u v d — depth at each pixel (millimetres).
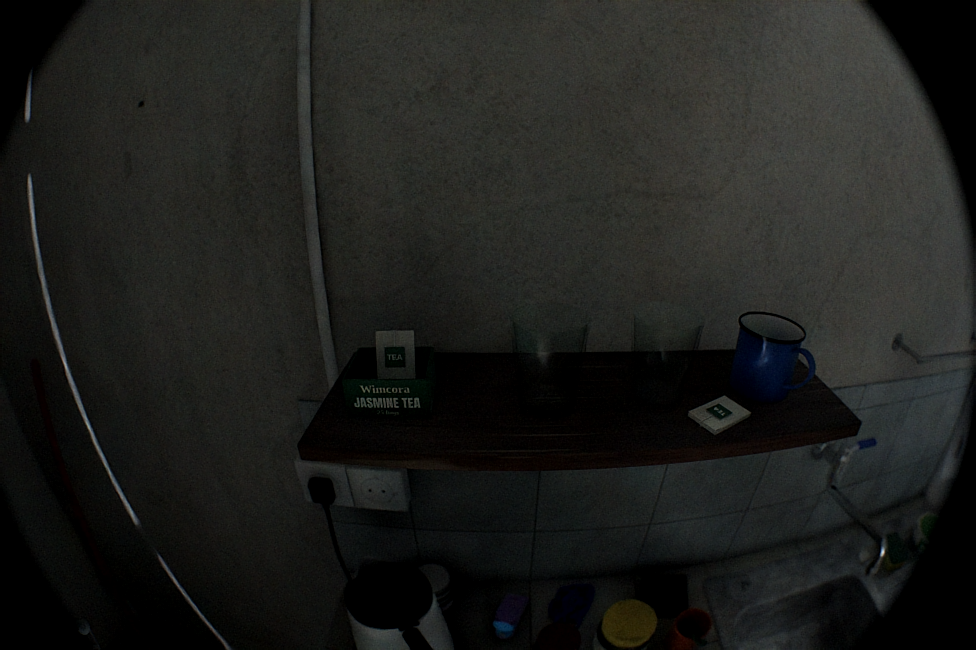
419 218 565
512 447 430
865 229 514
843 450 577
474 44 479
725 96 475
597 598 744
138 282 621
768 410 448
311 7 462
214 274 608
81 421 768
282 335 638
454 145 529
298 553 832
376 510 745
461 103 509
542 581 799
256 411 694
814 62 432
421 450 429
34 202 570
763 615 654
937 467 694
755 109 476
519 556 772
